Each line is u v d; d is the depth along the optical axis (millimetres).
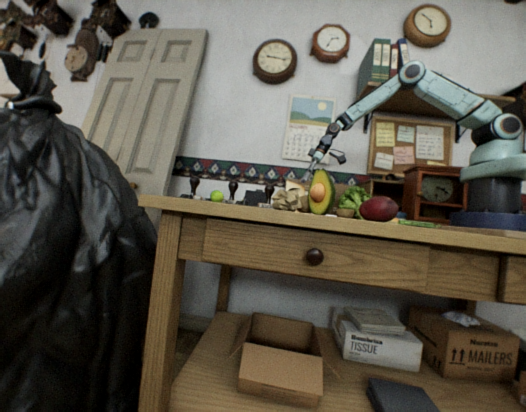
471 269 347
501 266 338
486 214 416
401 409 456
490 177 438
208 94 1066
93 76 1137
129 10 1140
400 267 343
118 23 1075
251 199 669
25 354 295
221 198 474
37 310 302
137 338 524
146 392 382
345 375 609
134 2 1141
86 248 393
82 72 1112
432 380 615
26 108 402
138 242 490
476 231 380
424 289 337
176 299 412
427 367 677
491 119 448
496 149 434
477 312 897
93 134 965
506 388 593
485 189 444
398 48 818
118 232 460
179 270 411
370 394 522
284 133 1020
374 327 686
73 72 1110
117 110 977
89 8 1169
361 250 350
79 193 417
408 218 699
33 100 402
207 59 1078
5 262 256
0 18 1239
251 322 648
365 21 1012
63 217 342
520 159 369
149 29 1082
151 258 510
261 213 349
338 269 352
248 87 1049
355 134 988
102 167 471
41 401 300
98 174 465
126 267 472
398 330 686
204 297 1014
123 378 468
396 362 658
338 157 610
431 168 661
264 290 990
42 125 369
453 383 607
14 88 1190
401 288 341
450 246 353
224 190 1032
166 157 891
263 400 493
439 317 726
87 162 451
